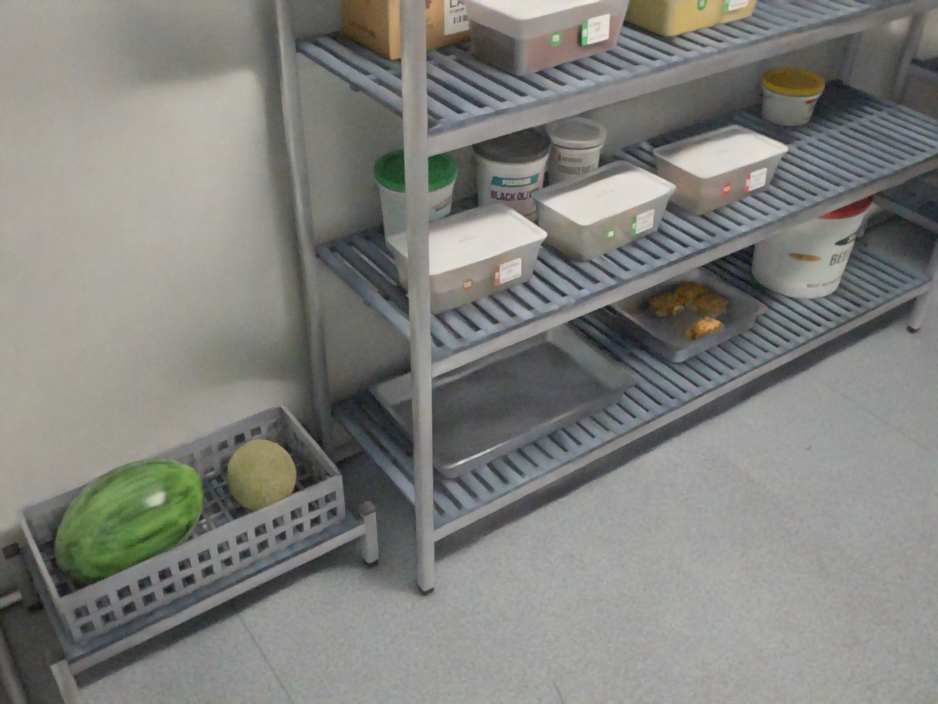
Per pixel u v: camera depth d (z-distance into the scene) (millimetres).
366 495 2268
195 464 2043
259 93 1771
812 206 2136
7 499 1899
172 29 1621
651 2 1725
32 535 1896
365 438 2134
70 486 1969
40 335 1763
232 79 1727
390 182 1832
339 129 1908
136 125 1669
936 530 2194
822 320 2509
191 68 1674
